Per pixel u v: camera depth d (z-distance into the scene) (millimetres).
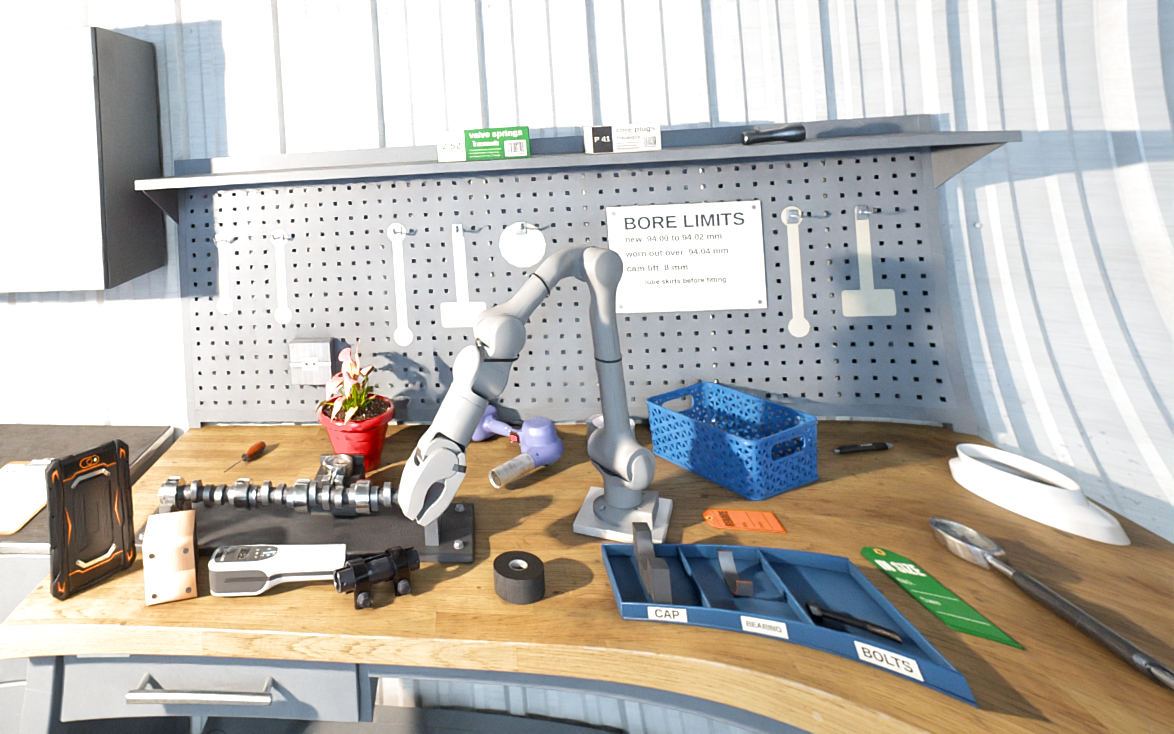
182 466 1559
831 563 1074
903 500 1268
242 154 1809
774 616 981
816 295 1561
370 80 1749
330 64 1781
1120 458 1538
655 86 1662
